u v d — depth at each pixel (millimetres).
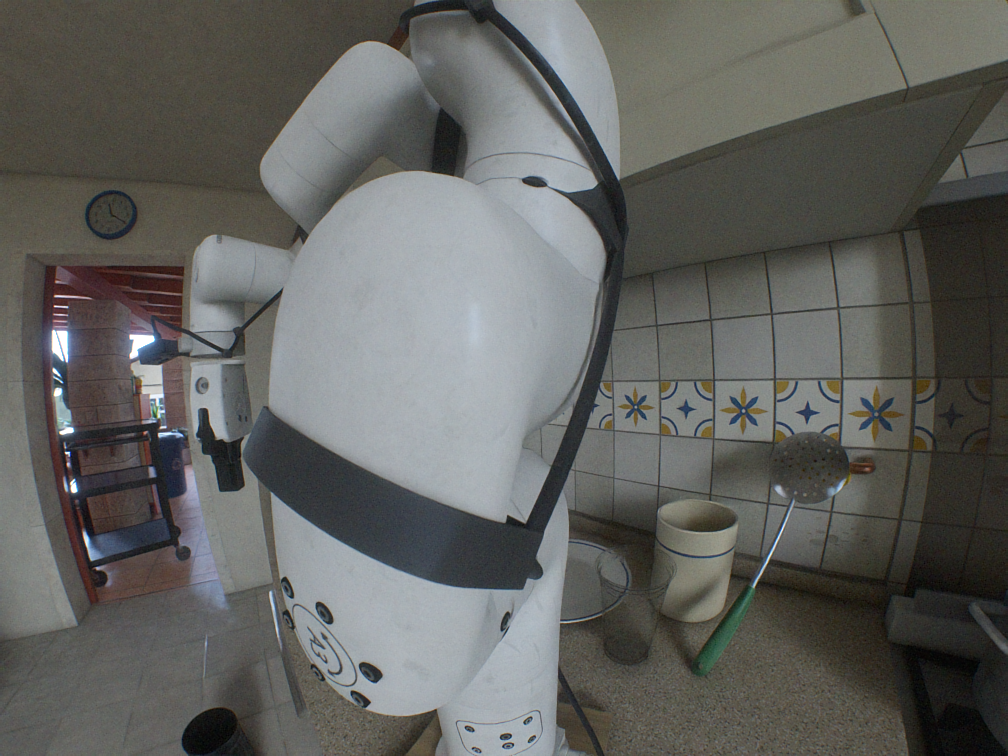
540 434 795
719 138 190
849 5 99
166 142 979
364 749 215
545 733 167
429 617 72
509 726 151
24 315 816
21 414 804
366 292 66
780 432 409
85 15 362
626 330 608
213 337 327
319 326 71
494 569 71
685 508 469
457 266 64
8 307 749
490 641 97
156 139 936
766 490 424
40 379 943
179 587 1412
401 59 189
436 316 63
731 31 160
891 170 162
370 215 68
